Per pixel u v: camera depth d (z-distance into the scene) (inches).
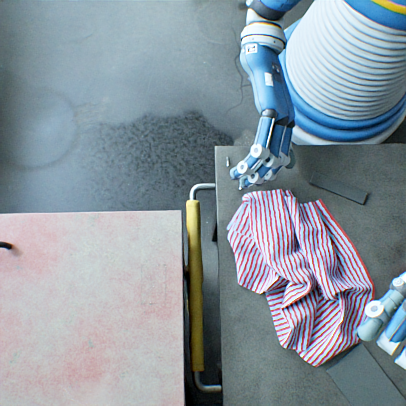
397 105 68.38
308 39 61.25
